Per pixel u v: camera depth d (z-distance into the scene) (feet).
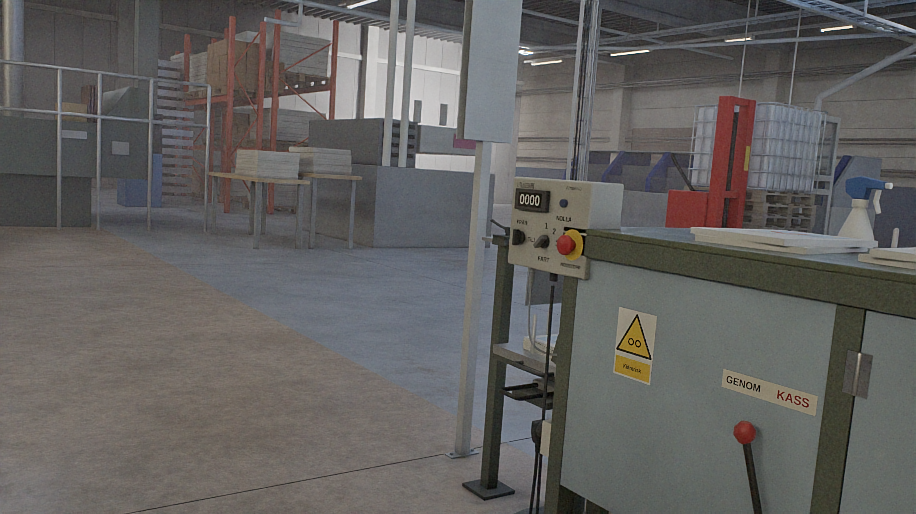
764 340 3.823
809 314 3.625
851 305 3.413
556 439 5.100
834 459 3.527
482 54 8.112
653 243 4.343
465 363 8.615
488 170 8.384
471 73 8.065
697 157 33.754
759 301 3.843
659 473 4.387
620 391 4.628
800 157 32.222
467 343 8.577
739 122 31.087
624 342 4.594
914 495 3.239
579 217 4.836
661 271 4.356
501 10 8.173
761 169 31.164
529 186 5.234
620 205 4.909
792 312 3.696
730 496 3.998
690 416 4.202
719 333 4.041
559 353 5.064
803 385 3.654
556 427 5.098
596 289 4.784
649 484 4.450
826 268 3.506
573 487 4.980
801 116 31.640
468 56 8.188
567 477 5.026
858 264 3.510
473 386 8.684
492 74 8.221
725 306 4.008
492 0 8.089
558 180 4.998
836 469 3.519
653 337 4.409
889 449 3.322
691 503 4.204
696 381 4.166
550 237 5.064
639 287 4.493
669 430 4.324
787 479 3.729
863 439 3.415
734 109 32.029
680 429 4.260
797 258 3.626
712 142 33.097
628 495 4.586
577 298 4.926
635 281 4.518
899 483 3.289
